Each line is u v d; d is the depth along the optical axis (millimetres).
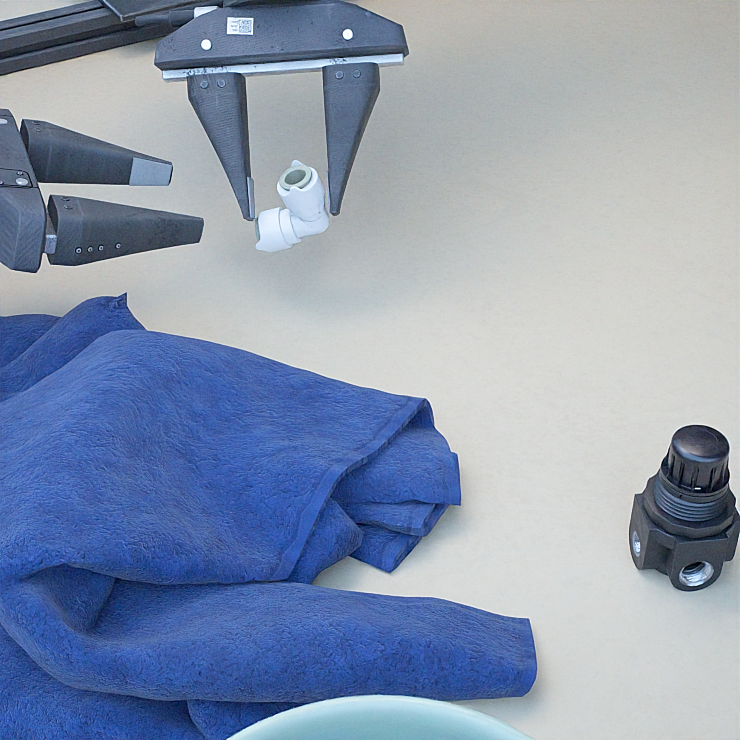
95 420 595
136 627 554
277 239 764
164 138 951
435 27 1094
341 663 540
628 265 823
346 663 540
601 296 797
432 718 367
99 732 529
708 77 1021
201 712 536
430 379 737
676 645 590
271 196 888
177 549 565
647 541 604
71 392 614
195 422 633
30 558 528
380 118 973
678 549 595
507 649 567
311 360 750
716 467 580
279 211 767
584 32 1085
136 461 596
